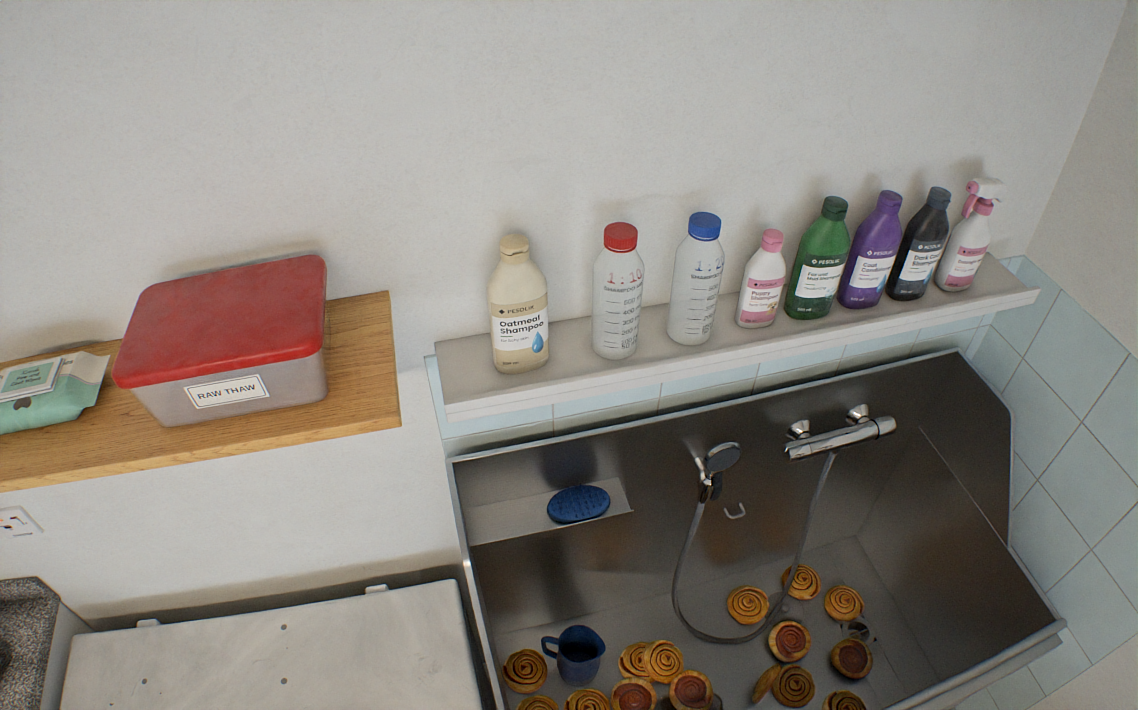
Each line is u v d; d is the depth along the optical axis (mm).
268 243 793
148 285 774
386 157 766
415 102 731
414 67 703
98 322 783
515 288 832
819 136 916
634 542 1438
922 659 1512
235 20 606
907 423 1448
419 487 1199
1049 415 1235
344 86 693
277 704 1062
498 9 685
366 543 1276
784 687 1457
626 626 1613
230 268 798
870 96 890
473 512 1174
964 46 868
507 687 1484
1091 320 1097
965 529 1342
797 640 1545
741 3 750
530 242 909
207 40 610
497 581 1396
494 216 865
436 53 699
